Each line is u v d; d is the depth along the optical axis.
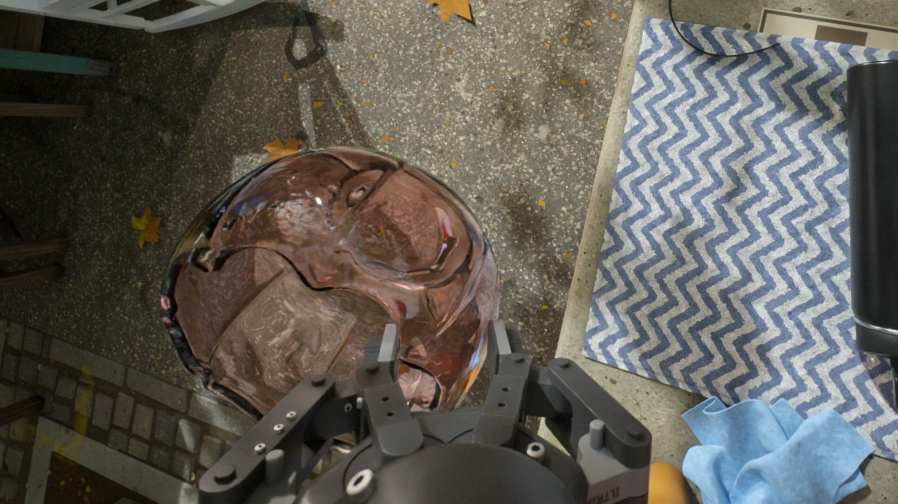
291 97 1.690
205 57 1.802
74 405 1.904
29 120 2.041
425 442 0.167
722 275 0.589
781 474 0.532
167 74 1.848
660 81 0.620
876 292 0.475
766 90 0.585
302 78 1.682
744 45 0.595
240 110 1.747
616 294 0.621
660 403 0.605
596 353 0.625
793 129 0.576
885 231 0.475
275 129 1.702
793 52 0.580
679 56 0.615
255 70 1.737
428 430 0.173
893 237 0.471
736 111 0.593
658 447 0.603
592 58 1.413
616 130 0.636
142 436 1.798
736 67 0.596
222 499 0.143
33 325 1.974
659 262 0.609
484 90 1.498
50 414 1.935
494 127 1.484
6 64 1.656
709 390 0.587
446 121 1.527
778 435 0.548
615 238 0.625
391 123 1.580
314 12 1.682
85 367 1.889
